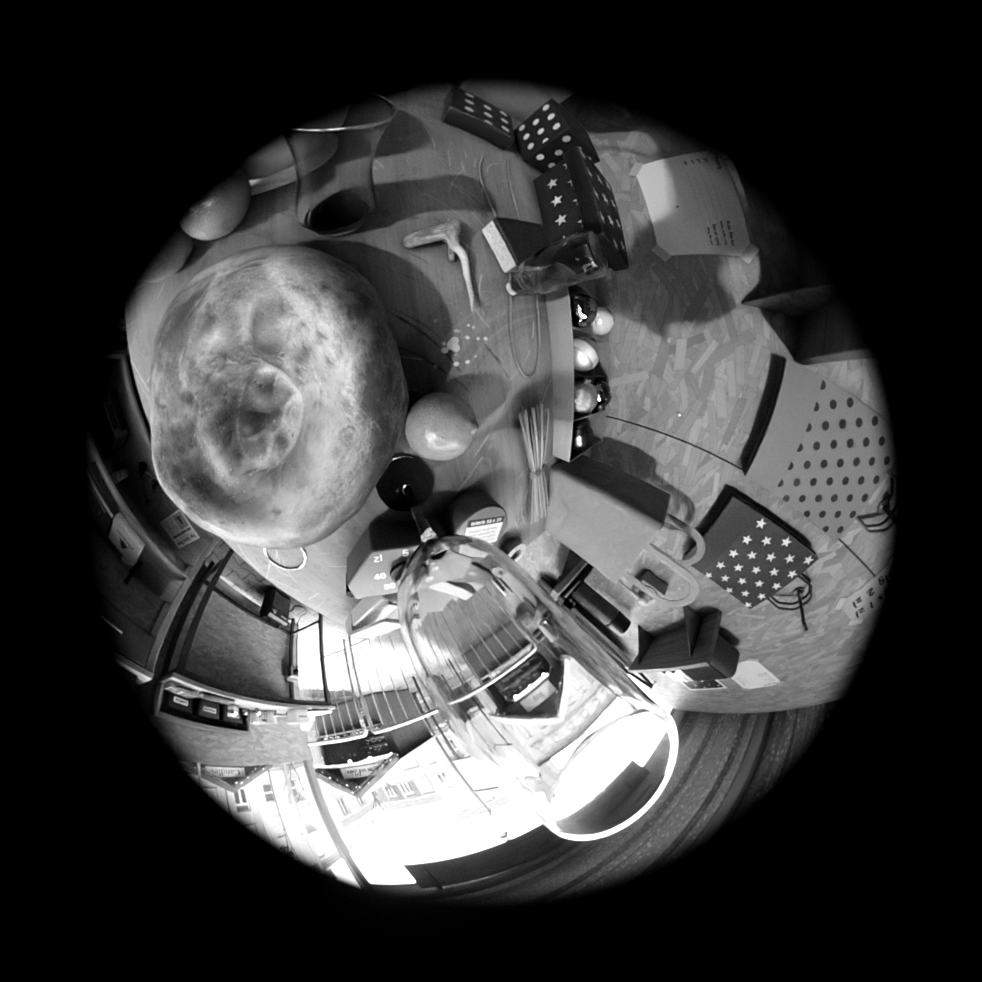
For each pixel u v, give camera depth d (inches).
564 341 6.08
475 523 7.07
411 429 4.11
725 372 2.90
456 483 7.55
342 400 2.57
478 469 7.91
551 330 6.19
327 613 5.75
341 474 3.22
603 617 17.09
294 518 2.75
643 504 7.22
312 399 2.45
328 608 5.72
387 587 5.65
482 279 3.64
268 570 3.26
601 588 20.89
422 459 6.14
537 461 9.13
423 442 4.18
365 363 2.40
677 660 6.22
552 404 8.81
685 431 6.91
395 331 3.49
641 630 14.69
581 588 20.84
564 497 11.31
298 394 2.33
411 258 2.18
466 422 4.27
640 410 9.29
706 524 6.98
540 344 6.48
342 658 49.19
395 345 2.83
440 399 3.98
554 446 10.36
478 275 3.48
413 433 4.12
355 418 2.90
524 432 7.65
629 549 7.96
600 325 6.02
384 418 3.41
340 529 5.12
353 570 4.72
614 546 8.93
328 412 2.58
